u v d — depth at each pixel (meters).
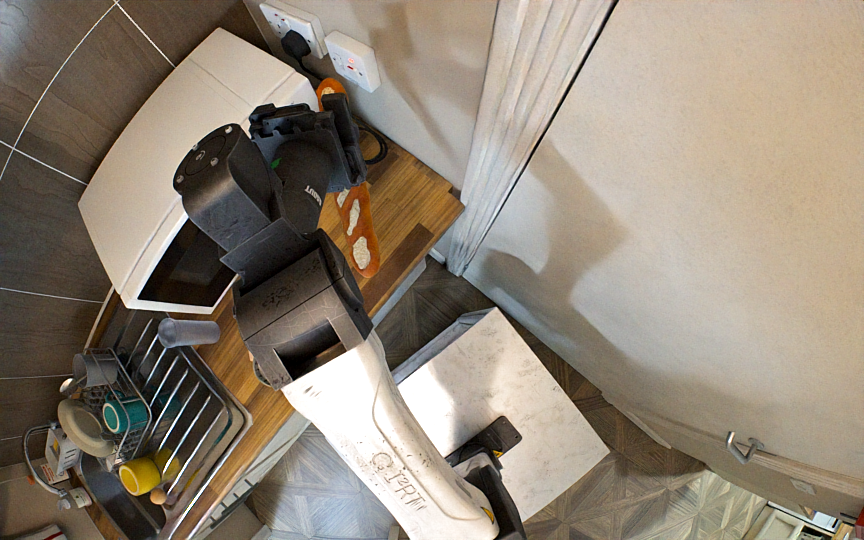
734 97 0.143
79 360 0.500
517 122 0.335
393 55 0.396
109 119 0.400
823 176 0.113
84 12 0.206
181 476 0.575
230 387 0.608
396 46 0.372
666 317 0.457
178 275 0.467
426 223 0.655
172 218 0.395
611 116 0.252
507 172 0.450
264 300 0.187
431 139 0.556
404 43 0.357
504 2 0.199
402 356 1.496
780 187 0.156
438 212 0.658
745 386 0.386
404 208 0.660
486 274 1.154
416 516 0.190
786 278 0.201
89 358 0.505
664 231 0.318
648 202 0.304
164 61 0.430
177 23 0.392
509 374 0.654
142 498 0.683
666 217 0.298
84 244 0.492
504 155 0.412
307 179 0.251
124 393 0.578
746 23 0.095
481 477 0.287
